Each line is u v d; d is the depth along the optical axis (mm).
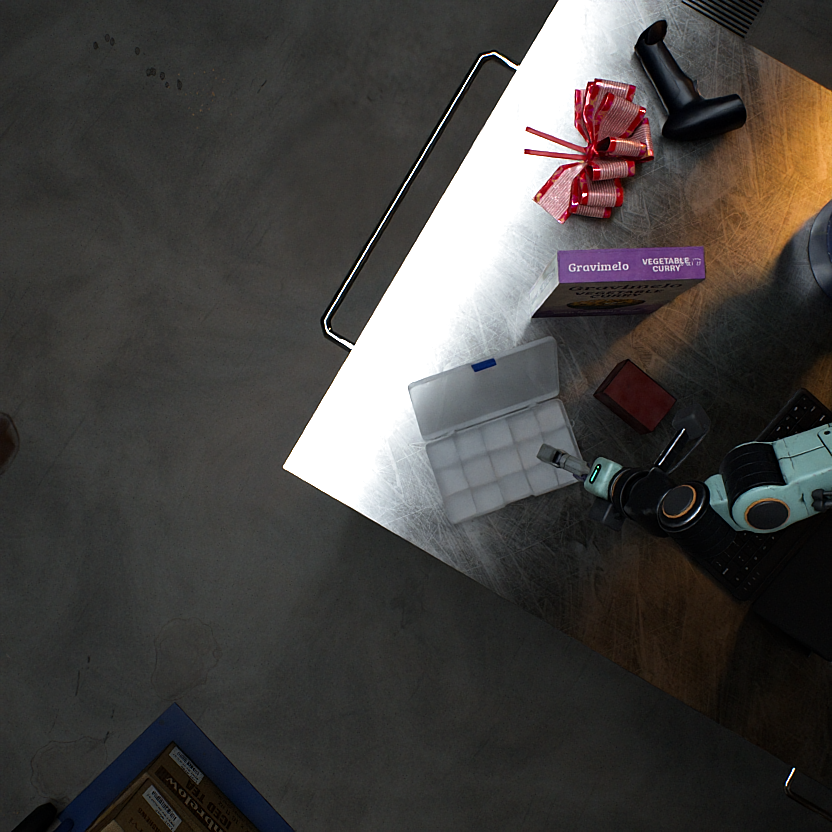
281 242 1918
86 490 1862
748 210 1030
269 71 1947
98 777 1810
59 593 1844
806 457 592
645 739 1863
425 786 1840
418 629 1864
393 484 991
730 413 1010
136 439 1874
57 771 1816
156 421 1879
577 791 1850
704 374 1013
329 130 1941
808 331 1021
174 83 1937
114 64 1936
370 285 1918
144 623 1845
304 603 1860
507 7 1978
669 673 985
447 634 1865
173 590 1852
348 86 1951
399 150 1943
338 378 998
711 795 1859
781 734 984
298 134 1938
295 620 1857
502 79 1964
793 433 1006
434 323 1006
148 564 1855
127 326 1892
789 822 1860
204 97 1937
